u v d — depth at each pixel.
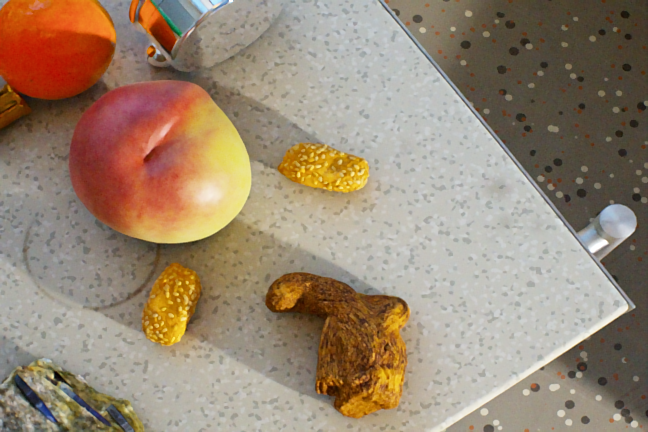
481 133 0.647
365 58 0.656
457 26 1.577
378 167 0.641
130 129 0.563
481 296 0.626
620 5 1.592
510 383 0.616
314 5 0.663
